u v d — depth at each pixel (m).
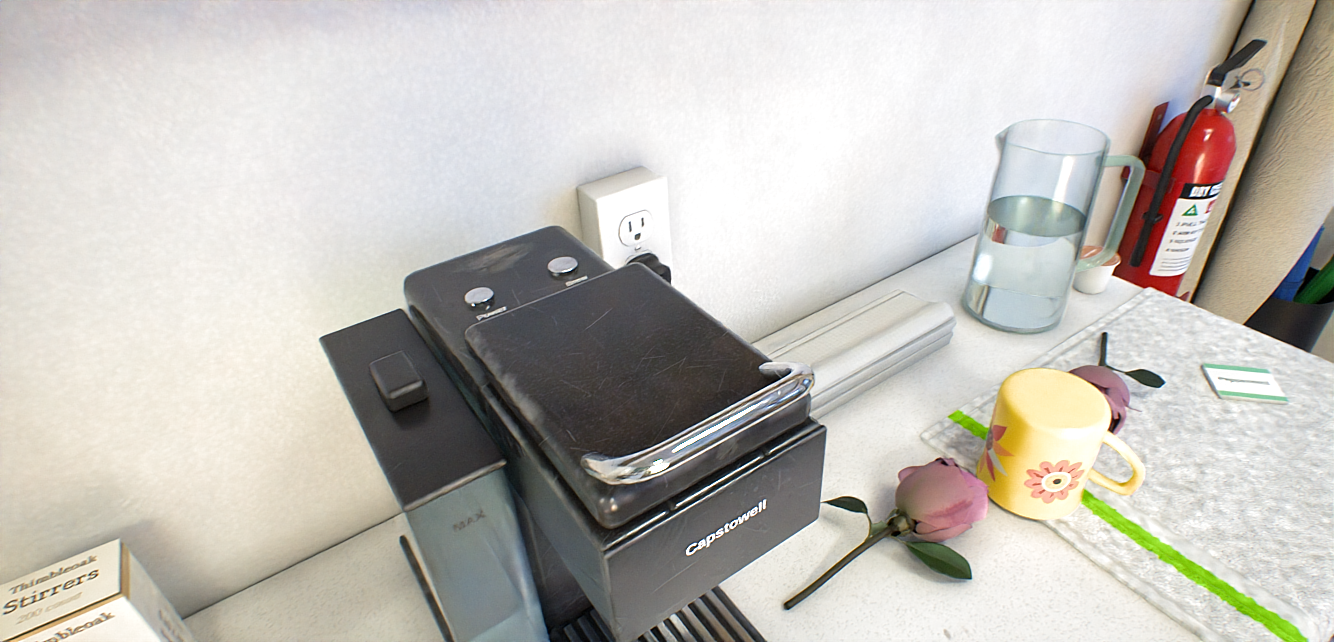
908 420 0.732
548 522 0.374
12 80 0.387
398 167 0.524
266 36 0.443
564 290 0.429
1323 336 1.748
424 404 0.427
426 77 0.507
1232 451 0.673
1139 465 0.598
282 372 0.544
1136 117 1.159
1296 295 1.717
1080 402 0.590
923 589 0.576
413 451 0.395
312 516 0.615
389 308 0.570
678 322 0.396
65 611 0.423
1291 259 1.339
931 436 0.706
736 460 0.344
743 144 0.705
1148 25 1.050
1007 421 0.596
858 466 0.685
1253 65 1.200
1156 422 0.707
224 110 0.448
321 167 0.495
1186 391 0.741
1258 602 0.549
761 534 0.371
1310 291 1.634
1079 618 0.550
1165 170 1.146
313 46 0.460
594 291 0.426
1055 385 0.608
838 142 0.782
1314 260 1.708
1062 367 0.780
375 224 0.534
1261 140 1.324
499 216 0.589
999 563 0.592
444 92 0.519
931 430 0.713
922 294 0.914
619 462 0.288
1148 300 0.871
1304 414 0.706
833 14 0.696
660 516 0.320
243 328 0.513
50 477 0.485
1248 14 1.217
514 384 0.361
